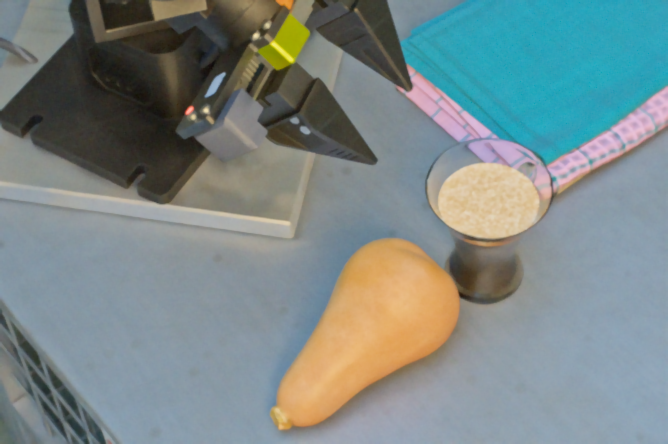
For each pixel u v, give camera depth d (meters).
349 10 0.815
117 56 0.932
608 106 0.953
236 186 0.933
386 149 0.966
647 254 0.910
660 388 0.856
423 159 0.960
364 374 0.836
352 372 0.832
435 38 0.997
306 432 0.849
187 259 0.922
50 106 0.965
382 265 0.833
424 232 0.927
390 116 0.982
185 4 0.705
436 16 1.033
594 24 0.998
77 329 0.896
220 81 0.770
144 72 0.927
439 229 0.928
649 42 0.987
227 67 0.778
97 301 0.907
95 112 0.961
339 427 0.850
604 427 0.843
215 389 0.868
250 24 0.779
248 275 0.913
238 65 0.769
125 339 0.890
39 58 1.002
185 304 0.903
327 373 0.830
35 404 1.289
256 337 0.887
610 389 0.857
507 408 0.853
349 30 0.828
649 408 0.849
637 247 0.914
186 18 0.772
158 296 0.907
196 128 0.759
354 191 0.948
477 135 0.960
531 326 0.884
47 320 0.900
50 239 0.935
